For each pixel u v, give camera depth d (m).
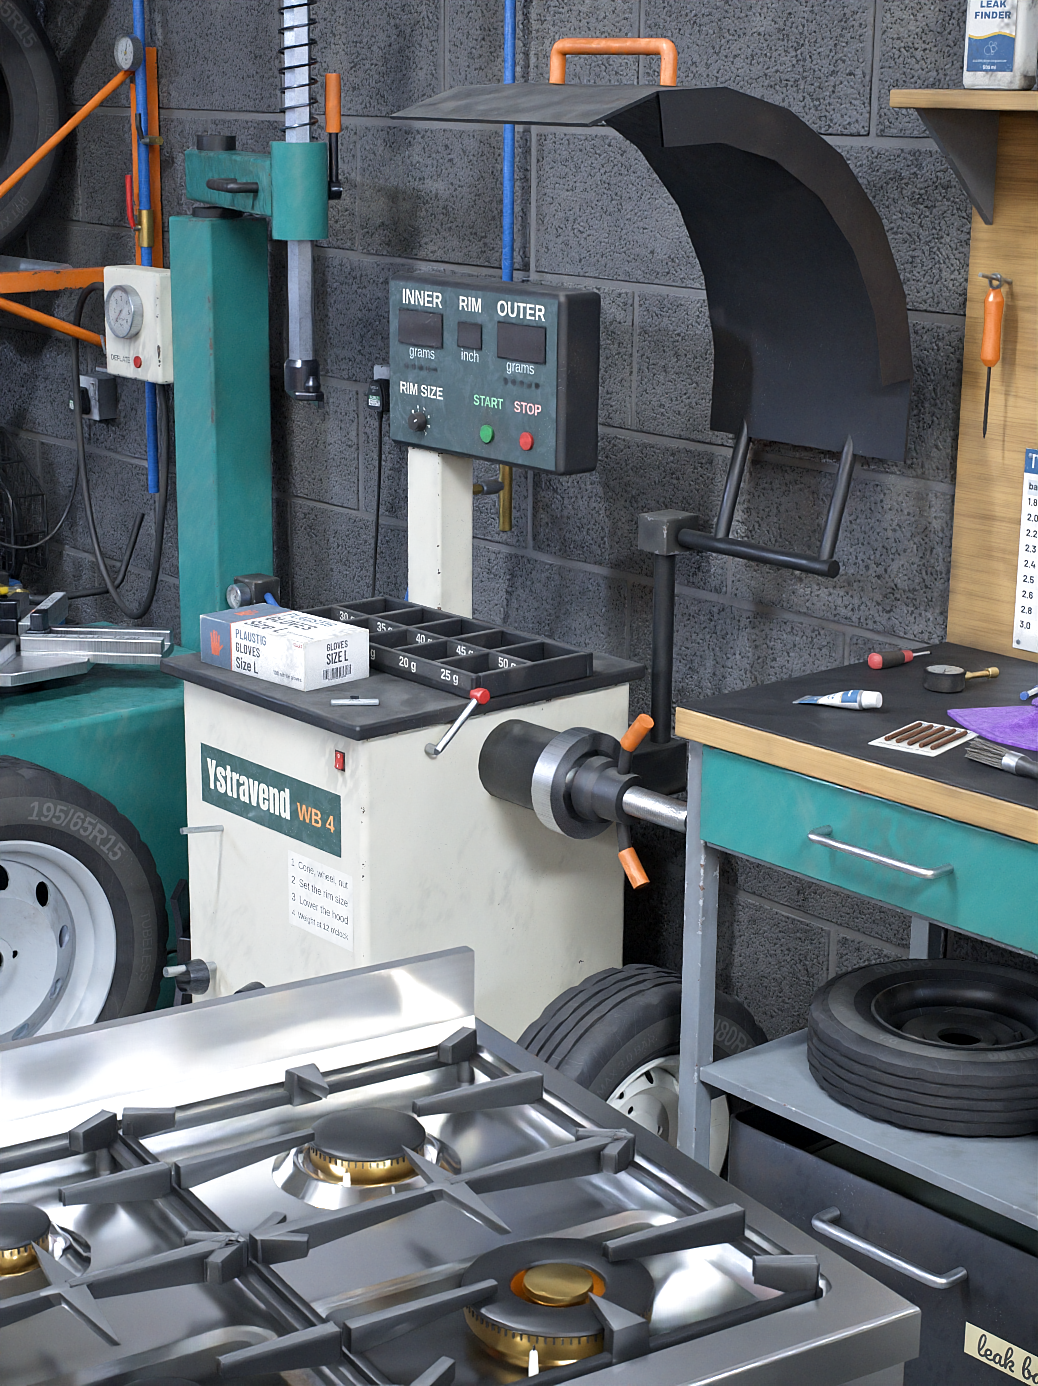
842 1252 2.987
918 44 3.185
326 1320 1.656
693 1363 1.557
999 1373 2.821
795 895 3.621
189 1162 1.797
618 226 3.672
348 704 3.235
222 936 3.523
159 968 3.841
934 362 3.251
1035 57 2.938
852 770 2.744
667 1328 1.650
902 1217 2.899
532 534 3.947
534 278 3.842
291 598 4.508
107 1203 1.826
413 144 4.008
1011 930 2.621
